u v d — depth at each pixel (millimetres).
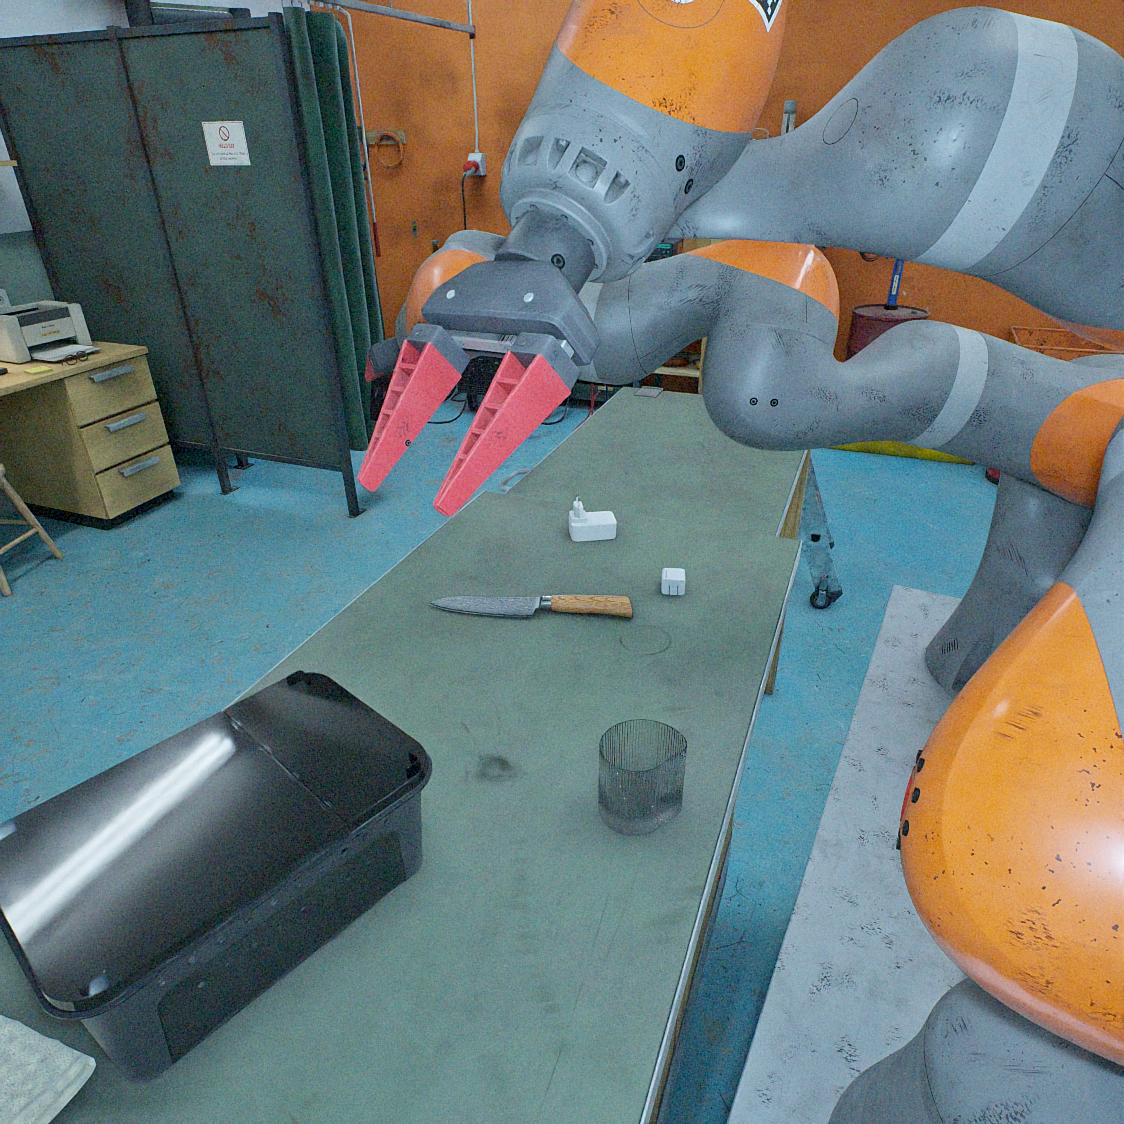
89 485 3419
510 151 429
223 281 3306
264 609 2931
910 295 4380
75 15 3576
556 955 663
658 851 758
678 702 955
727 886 1829
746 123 449
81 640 2767
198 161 3081
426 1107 561
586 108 401
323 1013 622
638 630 1093
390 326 5756
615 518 1411
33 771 2195
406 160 5124
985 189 428
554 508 1452
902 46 443
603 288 856
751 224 526
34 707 2443
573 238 417
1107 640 359
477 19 4567
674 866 742
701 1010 1572
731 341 805
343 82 2988
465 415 4918
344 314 3228
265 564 3240
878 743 967
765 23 418
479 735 907
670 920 691
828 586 2869
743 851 1917
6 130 3354
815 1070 632
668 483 1573
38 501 3618
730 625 1101
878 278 4401
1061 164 418
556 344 382
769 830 1973
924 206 441
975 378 809
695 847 761
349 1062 589
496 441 385
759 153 526
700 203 529
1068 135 412
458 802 817
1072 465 816
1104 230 455
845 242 495
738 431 833
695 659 1032
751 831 1971
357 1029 611
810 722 2329
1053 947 323
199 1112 560
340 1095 569
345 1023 615
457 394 5308
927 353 811
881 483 3885
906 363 811
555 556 1288
